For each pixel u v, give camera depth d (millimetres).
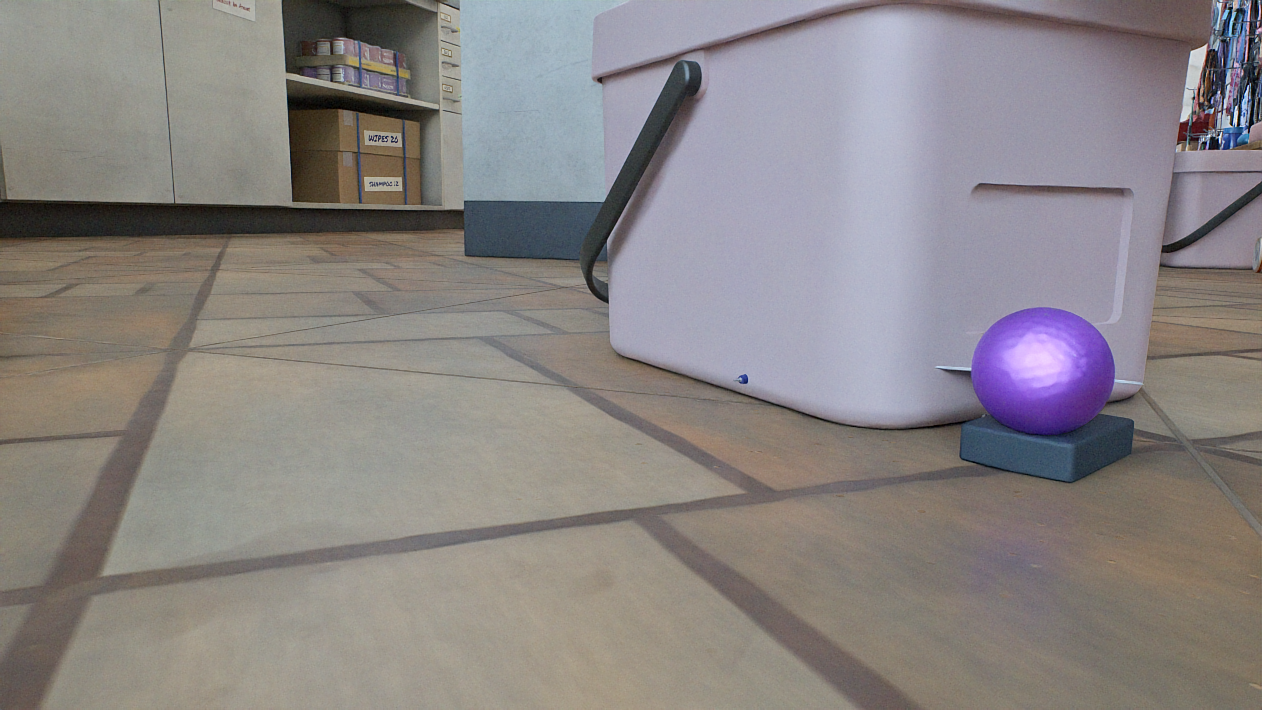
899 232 332
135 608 189
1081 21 347
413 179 3498
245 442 321
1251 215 1475
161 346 535
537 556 218
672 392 419
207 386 419
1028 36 342
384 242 2226
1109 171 376
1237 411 397
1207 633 185
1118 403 410
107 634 178
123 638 176
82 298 797
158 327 618
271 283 984
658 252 462
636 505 257
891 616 189
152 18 2299
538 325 659
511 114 1556
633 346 494
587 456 308
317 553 219
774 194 373
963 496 270
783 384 378
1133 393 411
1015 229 361
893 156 327
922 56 321
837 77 335
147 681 160
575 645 174
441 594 196
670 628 182
